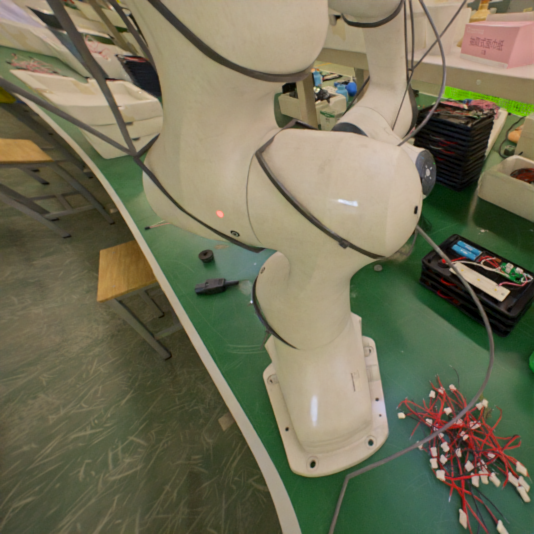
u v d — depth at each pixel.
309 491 0.371
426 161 0.452
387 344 0.515
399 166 0.216
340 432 0.369
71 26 0.192
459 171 0.834
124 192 0.935
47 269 1.761
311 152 0.218
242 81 0.176
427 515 0.356
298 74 0.198
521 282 0.516
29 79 1.142
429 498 0.364
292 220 0.222
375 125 0.434
